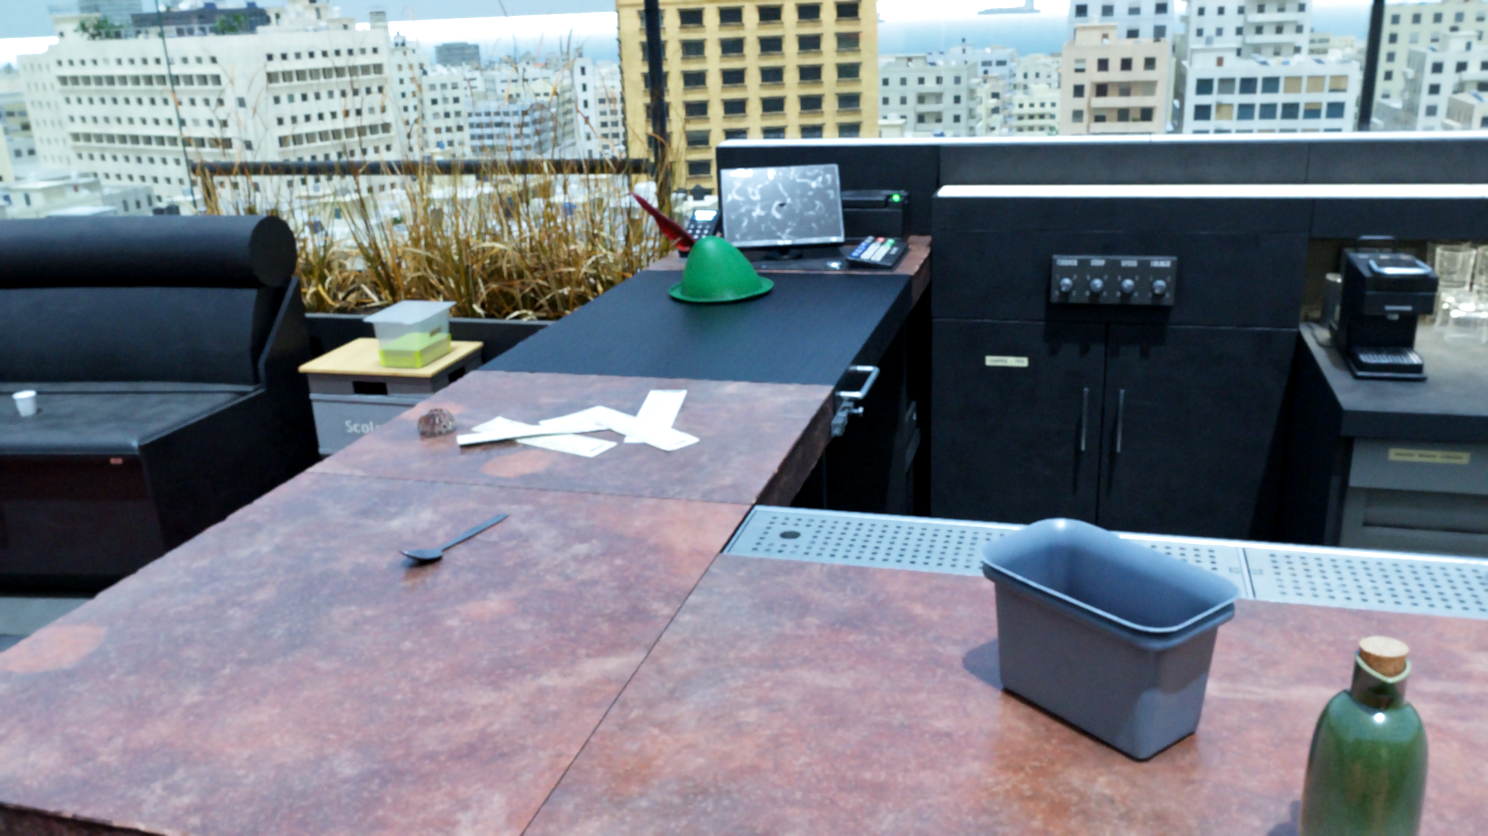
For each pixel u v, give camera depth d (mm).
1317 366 2722
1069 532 1161
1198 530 3217
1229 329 3028
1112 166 3121
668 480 1688
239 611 1364
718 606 1327
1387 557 1379
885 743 1070
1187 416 3127
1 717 1172
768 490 1692
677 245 2738
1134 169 3109
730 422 1912
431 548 1504
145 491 3163
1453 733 1049
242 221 3450
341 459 1825
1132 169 3110
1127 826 950
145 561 3235
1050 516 3319
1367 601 1355
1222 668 1164
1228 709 1098
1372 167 2957
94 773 1077
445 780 1045
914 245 3217
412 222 3783
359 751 1092
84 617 1366
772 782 1023
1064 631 1053
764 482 1666
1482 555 2621
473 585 1402
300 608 1365
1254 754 1032
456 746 1093
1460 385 2525
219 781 1058
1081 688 1056
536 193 3652
